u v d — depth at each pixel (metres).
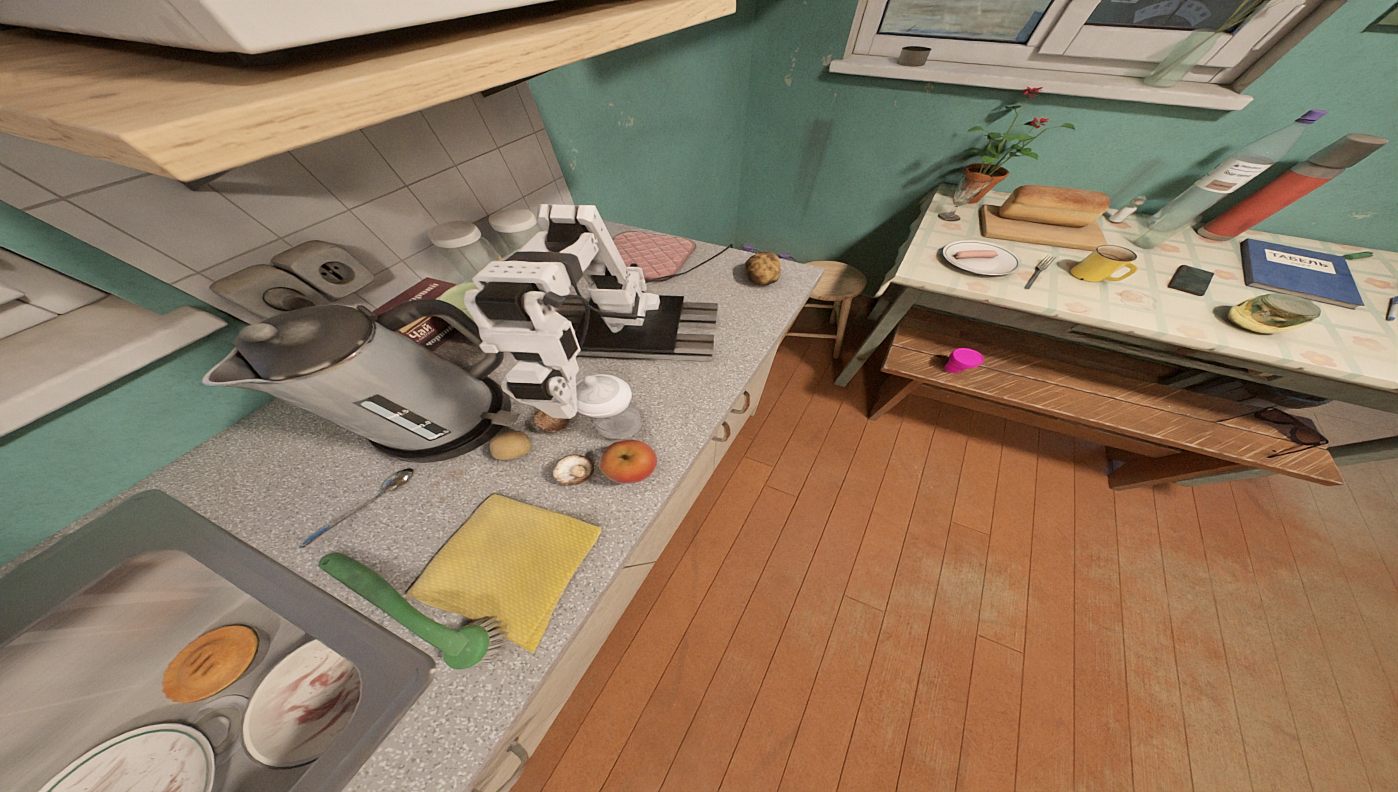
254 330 0.303
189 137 0.160
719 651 1.044
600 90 0.764
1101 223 1.115
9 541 0.402
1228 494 1.316
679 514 0.982
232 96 0.177
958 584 1.145
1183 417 1.031
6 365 0.371
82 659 0.410
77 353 0.381
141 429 0.445
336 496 0.450
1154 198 1.117
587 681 1.005
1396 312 0.854
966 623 1.083
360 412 0.365
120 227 0.361
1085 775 0.892
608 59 0.744
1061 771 0.896
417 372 0.385
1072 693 0.985
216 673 0.445
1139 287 0.927
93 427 0.413
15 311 0.391
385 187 0.526
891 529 1.248
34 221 0.329
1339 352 0.790
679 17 0.363
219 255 0.424
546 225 0.333
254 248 0.445
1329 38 0.781
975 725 0.947
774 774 0.895
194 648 0.464
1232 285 0.931
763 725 0.949
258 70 0.206
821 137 1.313
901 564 1.181
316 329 0.329
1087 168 1.115
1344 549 1.202
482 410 0.478
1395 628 1.071
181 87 0.186
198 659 0.450
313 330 0.328
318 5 0.181
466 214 0.643
